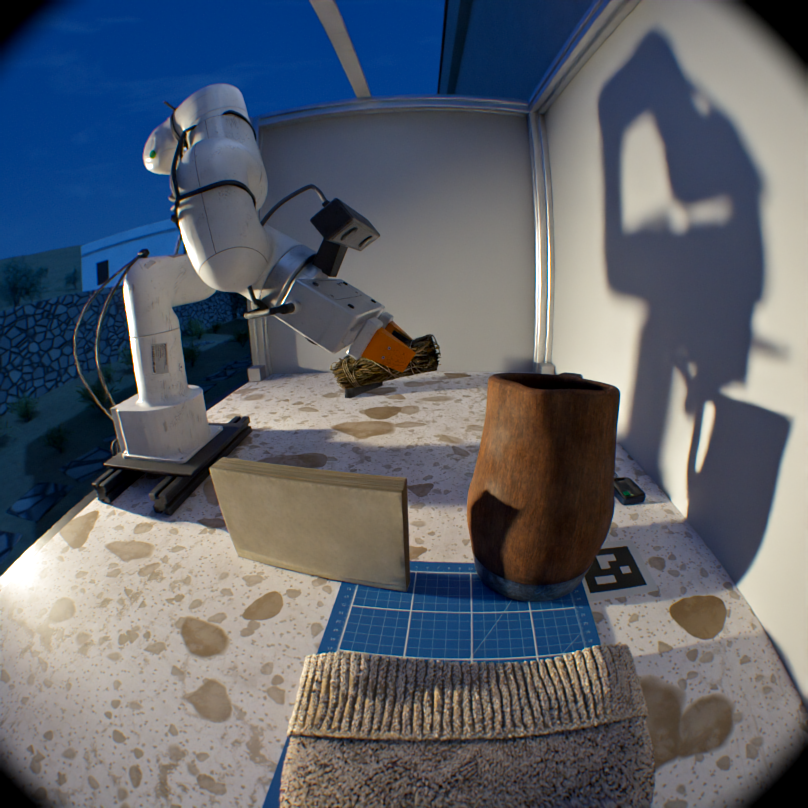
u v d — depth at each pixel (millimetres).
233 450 602
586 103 499
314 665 218
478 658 241
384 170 872
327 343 320
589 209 619
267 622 280
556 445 246
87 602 255
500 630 266
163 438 476
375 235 391
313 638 267
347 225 299
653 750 123
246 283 327
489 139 818
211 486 492
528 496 257
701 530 326
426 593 313
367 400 825
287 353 1054
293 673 232
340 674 208
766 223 188
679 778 89
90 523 379
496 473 278
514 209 878
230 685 212
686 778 85
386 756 145
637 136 377
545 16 615
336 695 193
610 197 522
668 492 412
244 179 297
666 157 327
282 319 319
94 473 2133
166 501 411
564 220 766
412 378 978
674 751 113
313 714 178
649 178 385
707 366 333
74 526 366
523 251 913
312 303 312
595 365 677
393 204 902
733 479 279
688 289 356
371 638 266
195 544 372
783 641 136
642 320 485
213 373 4718
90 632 221
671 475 409
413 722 169
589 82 453
